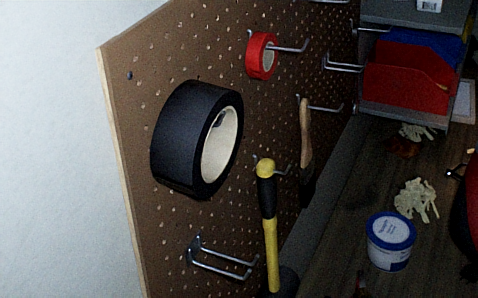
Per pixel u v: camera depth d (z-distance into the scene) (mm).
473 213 947
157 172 538
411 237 1265
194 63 591
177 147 517
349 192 1534
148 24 499
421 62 1520
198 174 529
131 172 515
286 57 859
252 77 707
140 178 531
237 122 594
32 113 420
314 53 994
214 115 533
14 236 425
